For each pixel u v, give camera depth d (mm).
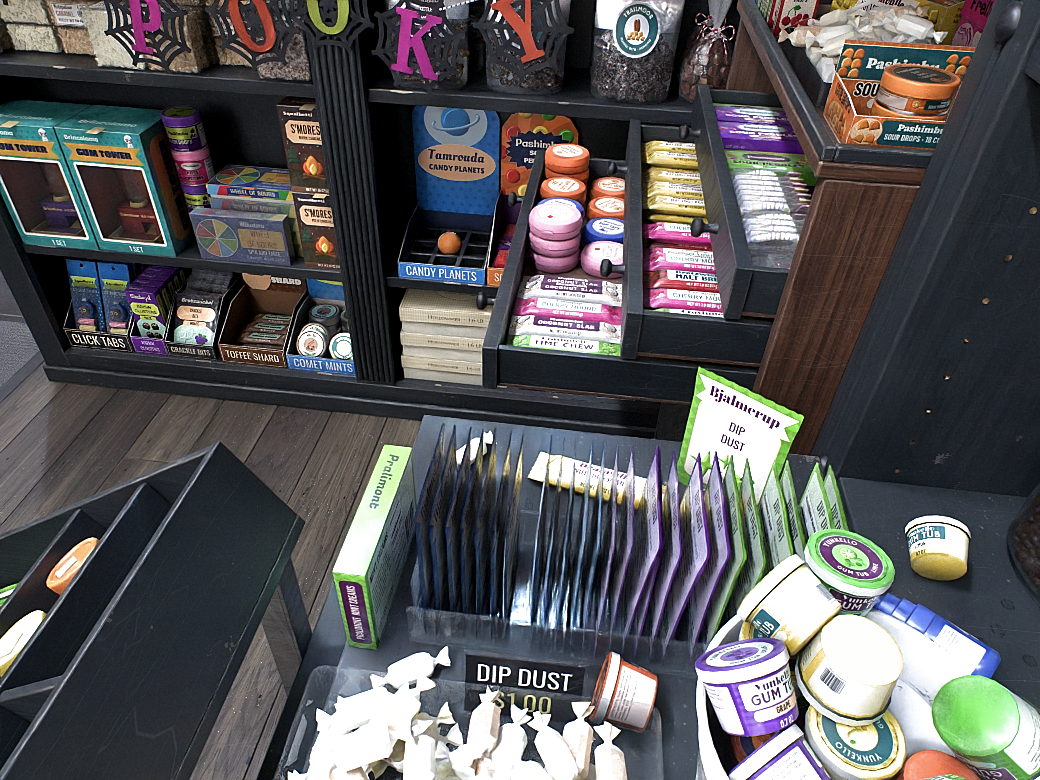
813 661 359
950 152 510
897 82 558
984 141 467
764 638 375
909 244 559
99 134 1317
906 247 564
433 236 1552
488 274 1402
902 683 415
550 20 1054
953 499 647
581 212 991
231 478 478
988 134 464
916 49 597
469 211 1519
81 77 1251
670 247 876
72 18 1248
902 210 574
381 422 1619
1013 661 526
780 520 463
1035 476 635
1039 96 445
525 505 627
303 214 1379
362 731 393
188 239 1504
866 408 612
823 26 736
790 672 377
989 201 489
